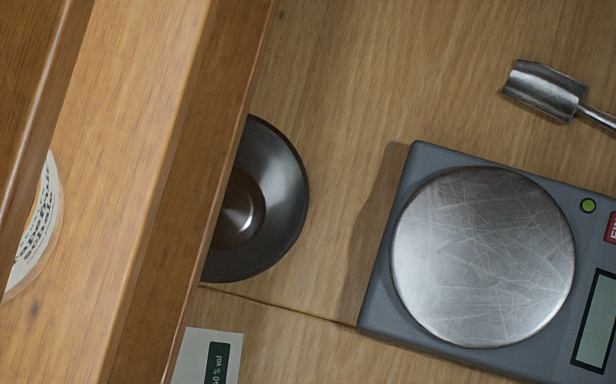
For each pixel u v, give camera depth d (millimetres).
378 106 1137
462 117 1136
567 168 1128
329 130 1134
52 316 605
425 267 1067
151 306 827
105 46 626
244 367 1100
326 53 1146
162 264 831
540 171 1127
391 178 1127
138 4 630
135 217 612
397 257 1069
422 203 1076
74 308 605
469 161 1095
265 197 1122
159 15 629
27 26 398
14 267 567
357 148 1131
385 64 1144
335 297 1110
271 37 1148
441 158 1096
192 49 626
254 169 1122
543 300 1062
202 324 1106
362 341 1103
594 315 1076
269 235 1109
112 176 616
